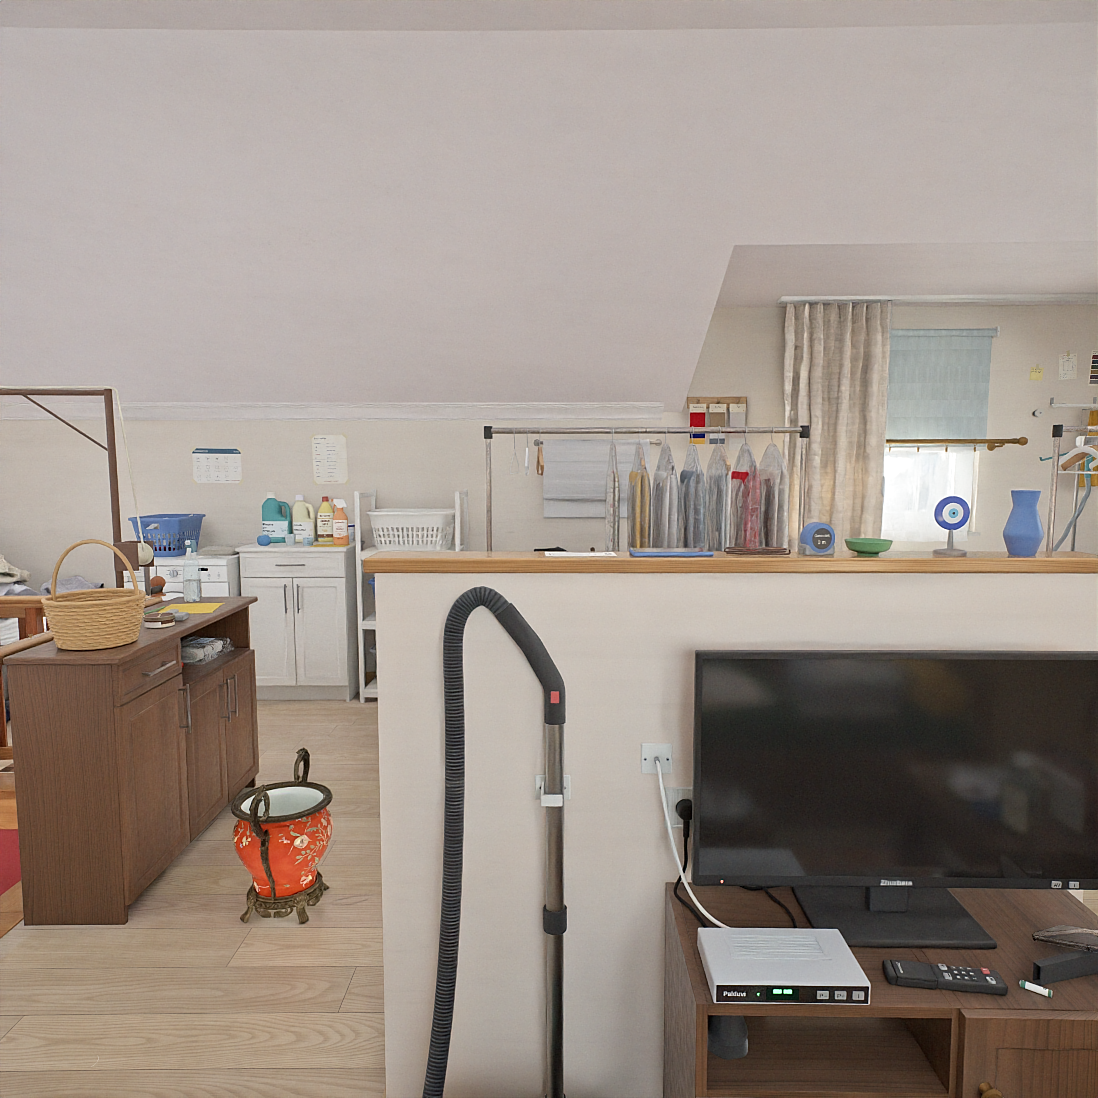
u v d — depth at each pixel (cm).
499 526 509.8
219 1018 208.2
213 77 273.1
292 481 507.6
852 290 447.3
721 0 240.3
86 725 243.4
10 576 471.3
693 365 448.4
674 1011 152.8
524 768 164.2
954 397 496.9
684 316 403.5
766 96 279.4
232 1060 193.8
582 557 159.3
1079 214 335.6
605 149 301.5
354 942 240.1
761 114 286.5
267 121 290.1
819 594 159.8
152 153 304.8
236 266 367.5
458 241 350.4
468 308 397.3
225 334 420.4
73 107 285.5
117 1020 208.0
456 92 277.9
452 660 156.2
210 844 301.8
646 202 327.7
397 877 166.9
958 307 493.3
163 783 269.5
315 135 295.9
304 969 227.7
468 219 337.3
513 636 157.0
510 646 161.4
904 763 145.8
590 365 448.4
